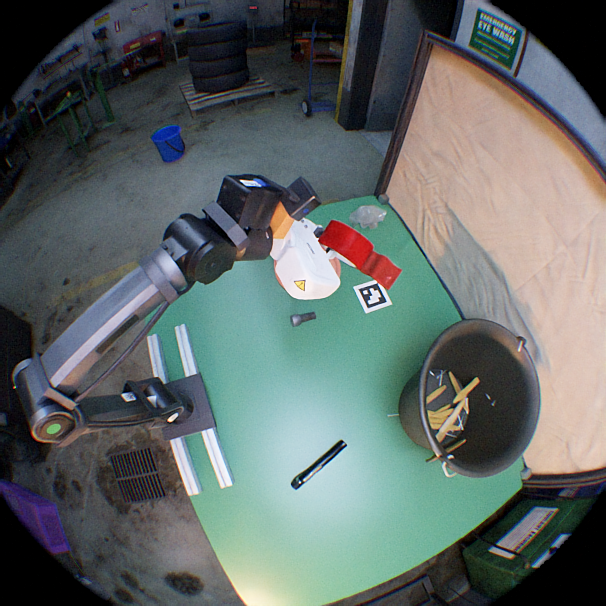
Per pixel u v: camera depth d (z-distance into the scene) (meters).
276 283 0.786
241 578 0.437
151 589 0.759
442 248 0.759
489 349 0.537
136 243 1.715
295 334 0.724
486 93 0.387
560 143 0.282
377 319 0.750
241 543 0.487
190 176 2.016
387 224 0.901
